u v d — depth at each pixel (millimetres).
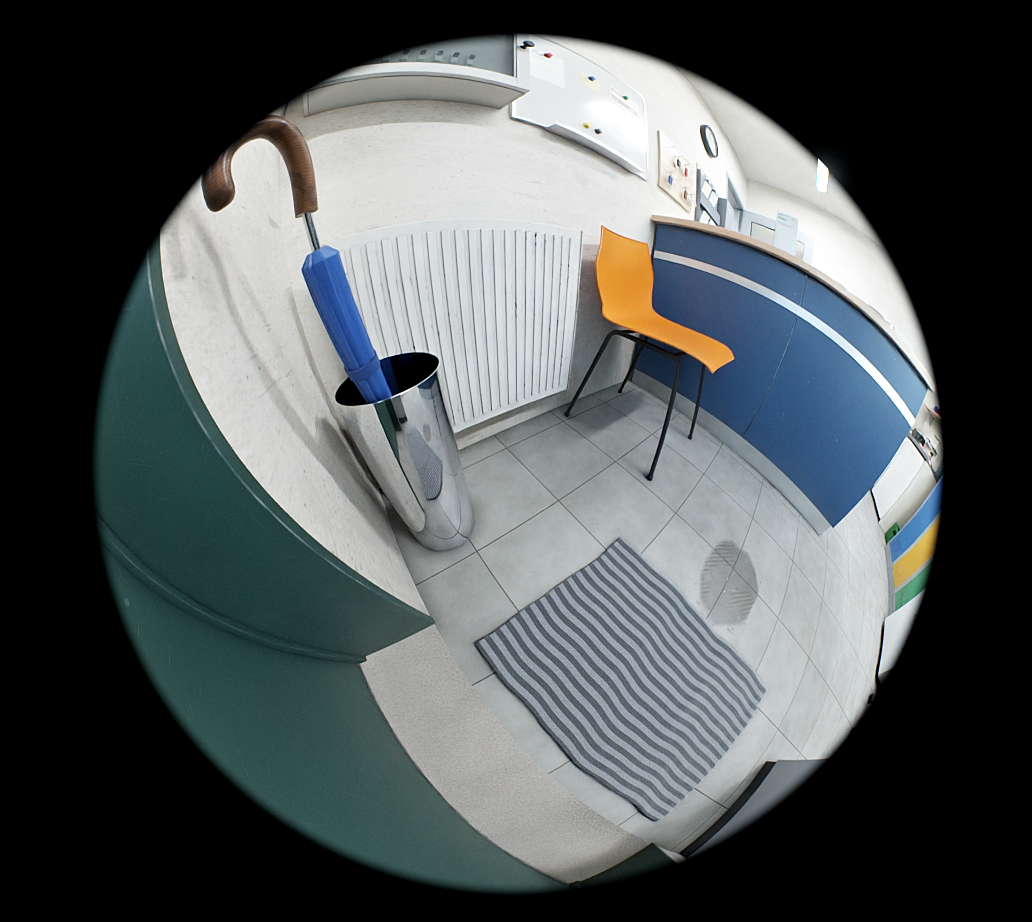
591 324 917
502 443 955
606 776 202
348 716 219
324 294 152
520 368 735
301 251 244
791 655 261
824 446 454
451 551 647
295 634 217
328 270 136
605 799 150
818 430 469
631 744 260
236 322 102
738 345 696
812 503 562
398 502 470
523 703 373
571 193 458
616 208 555
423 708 347
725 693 283
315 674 235
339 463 421
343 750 133
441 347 545
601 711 340
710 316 745
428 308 461
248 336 131
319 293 148
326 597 224
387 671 399
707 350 631
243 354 123
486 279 487
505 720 342
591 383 1178
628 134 252
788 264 285
